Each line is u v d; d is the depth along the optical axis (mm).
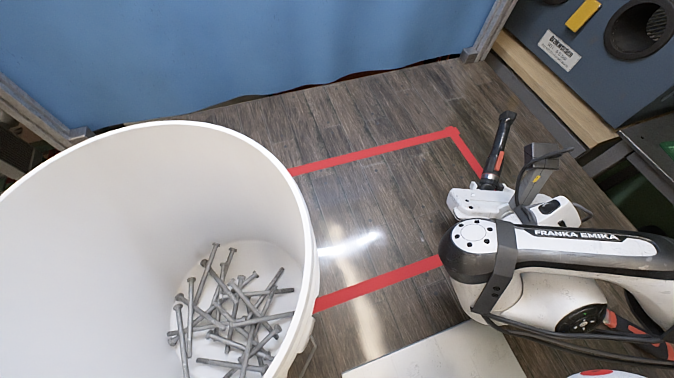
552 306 346
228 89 772
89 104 672
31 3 480
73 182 291
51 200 281
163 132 301
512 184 687
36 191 266
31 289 275
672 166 656
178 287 533
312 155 712
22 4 477
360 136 748
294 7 637
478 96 840
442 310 539
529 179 444
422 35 821
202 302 527
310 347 502
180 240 481
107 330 359
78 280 328
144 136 300
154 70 641
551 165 424
